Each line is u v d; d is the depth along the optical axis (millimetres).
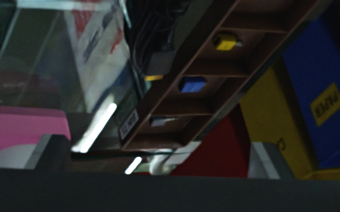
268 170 185
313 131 2205
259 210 135
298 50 2289
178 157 711
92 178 146
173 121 629
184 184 145
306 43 2250
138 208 135
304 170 2239
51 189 141
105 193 140
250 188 144
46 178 145
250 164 213
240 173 2617
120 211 133
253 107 2523
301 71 2272
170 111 578
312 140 2208
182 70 513
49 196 138
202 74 530
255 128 2507
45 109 542
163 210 134
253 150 208
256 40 537
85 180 145
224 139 2717
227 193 142
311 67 2224
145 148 623
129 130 597
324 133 2154
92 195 139
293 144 2299
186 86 556
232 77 571
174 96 585
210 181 147
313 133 2205
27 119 525
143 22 459
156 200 138
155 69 475
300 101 2272
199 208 135
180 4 420
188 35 506
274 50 522
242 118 2721
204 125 612
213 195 141
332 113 2121
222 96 585
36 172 148
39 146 199
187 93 586
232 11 490
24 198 136
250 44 540
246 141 2660
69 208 133
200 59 538
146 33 468
